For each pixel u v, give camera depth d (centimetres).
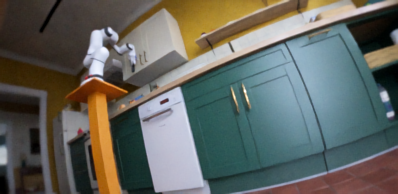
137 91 224.7
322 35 77.0
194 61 184.4
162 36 171.3
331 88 75.7
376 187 38.8
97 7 203.7
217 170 105.6
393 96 84.3
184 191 124.0
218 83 109.2
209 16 179.7
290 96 87.6
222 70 108.3
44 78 264.6
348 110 70.3
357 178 53.4
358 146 69.8
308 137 81.4
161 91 126.6
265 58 95.5
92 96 105.7
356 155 70.0
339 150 75.8
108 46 276.7
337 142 72.3
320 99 78.3
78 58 299.1
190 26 191.6
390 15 54.7
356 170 61.6
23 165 297.1
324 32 73.4
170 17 183.6
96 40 116.2
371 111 62.9
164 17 171.8
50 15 173.9
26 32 181.9
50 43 229.4
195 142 114.5
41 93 252.7
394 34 58.8
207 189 115.3
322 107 77.6
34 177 327.9
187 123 117.2
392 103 85.0
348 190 48.5
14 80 206.5
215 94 109.7
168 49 164.5
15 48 196.4
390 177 37.7
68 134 219.3
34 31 189.0
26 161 320.6
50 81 276.4
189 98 119.0
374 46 92.3
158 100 130.4
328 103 76.5
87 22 223.7
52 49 244.7
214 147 108.6
